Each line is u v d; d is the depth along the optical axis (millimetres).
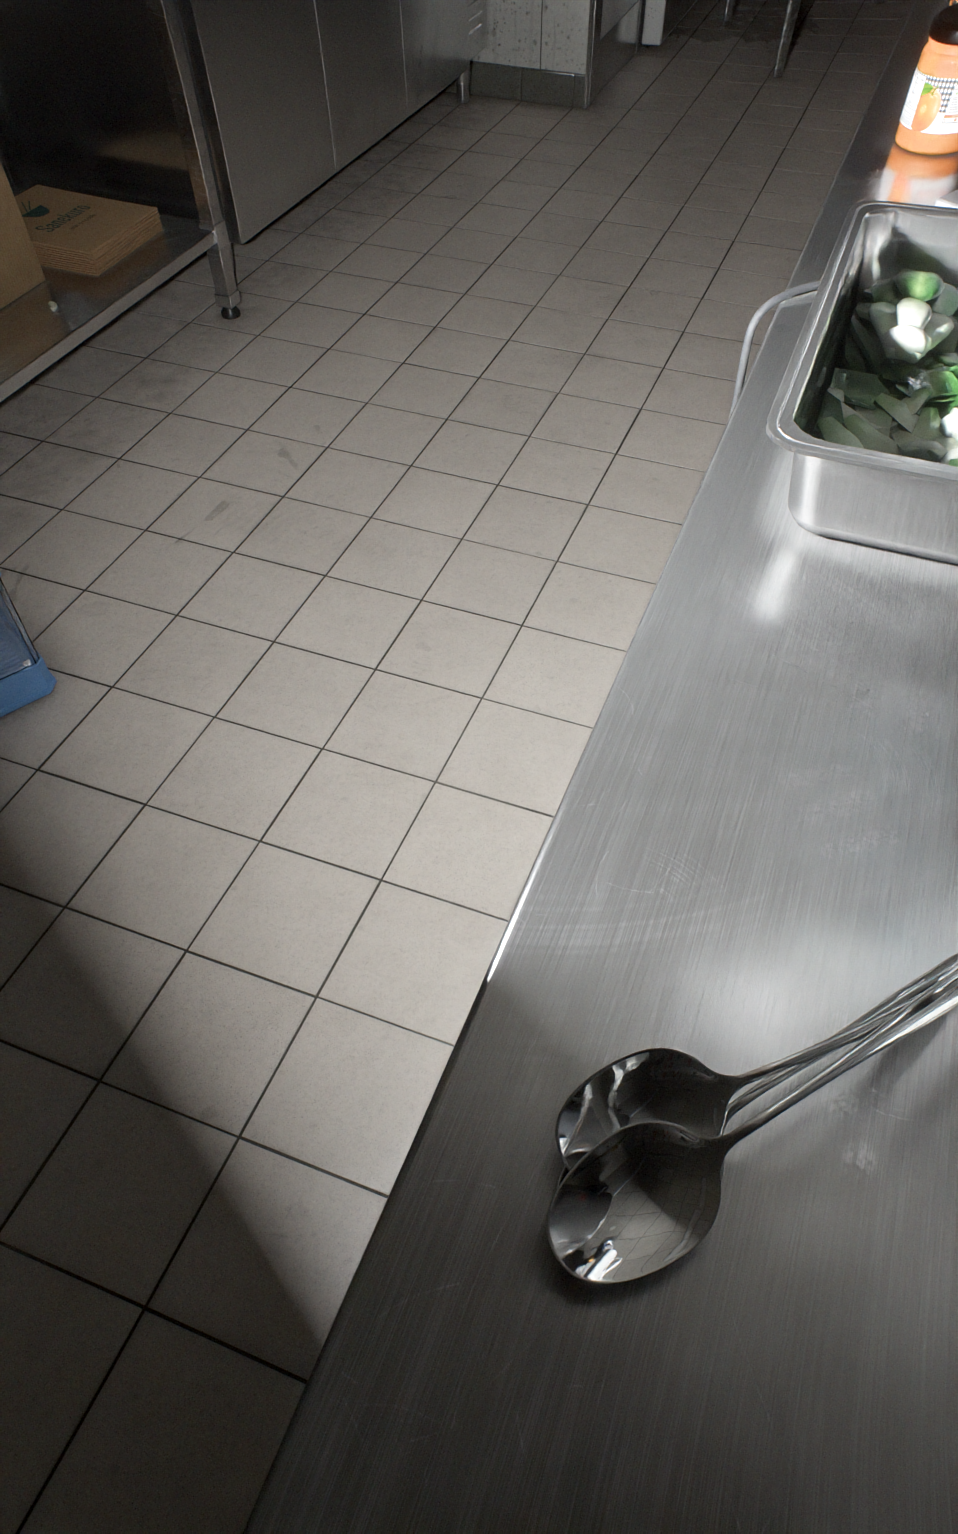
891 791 421
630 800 418
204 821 1512
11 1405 1030
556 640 1776
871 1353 286
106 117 2370
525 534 1978
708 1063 343
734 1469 269
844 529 518
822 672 468
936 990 344
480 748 1608
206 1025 1295
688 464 2137
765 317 2574
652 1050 321
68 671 1723
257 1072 1254
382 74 2888
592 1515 263
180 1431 1011
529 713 1659
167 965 1352
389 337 2504
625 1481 267
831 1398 279
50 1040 1282
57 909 1410
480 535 1976
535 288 2683
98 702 1678
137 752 1602
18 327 2076
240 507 2035
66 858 1467
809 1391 280
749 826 409
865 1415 277
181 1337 1063
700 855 400
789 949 372
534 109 3622
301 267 2768
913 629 487
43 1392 1035
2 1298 1089
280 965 1352
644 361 2425
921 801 418
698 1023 352
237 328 2536
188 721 1647
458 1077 340
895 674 467
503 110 3615
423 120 3548
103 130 2395
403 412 2274
